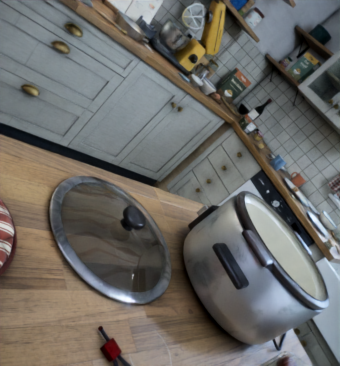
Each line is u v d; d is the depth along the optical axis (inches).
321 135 101.82
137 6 77.59
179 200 31.28
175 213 28.86
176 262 23.73
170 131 91.14
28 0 53.27
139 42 71.79
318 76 94.90
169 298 20.39
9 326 12.20
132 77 72.68
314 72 95.91
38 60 61.94
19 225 15.82
